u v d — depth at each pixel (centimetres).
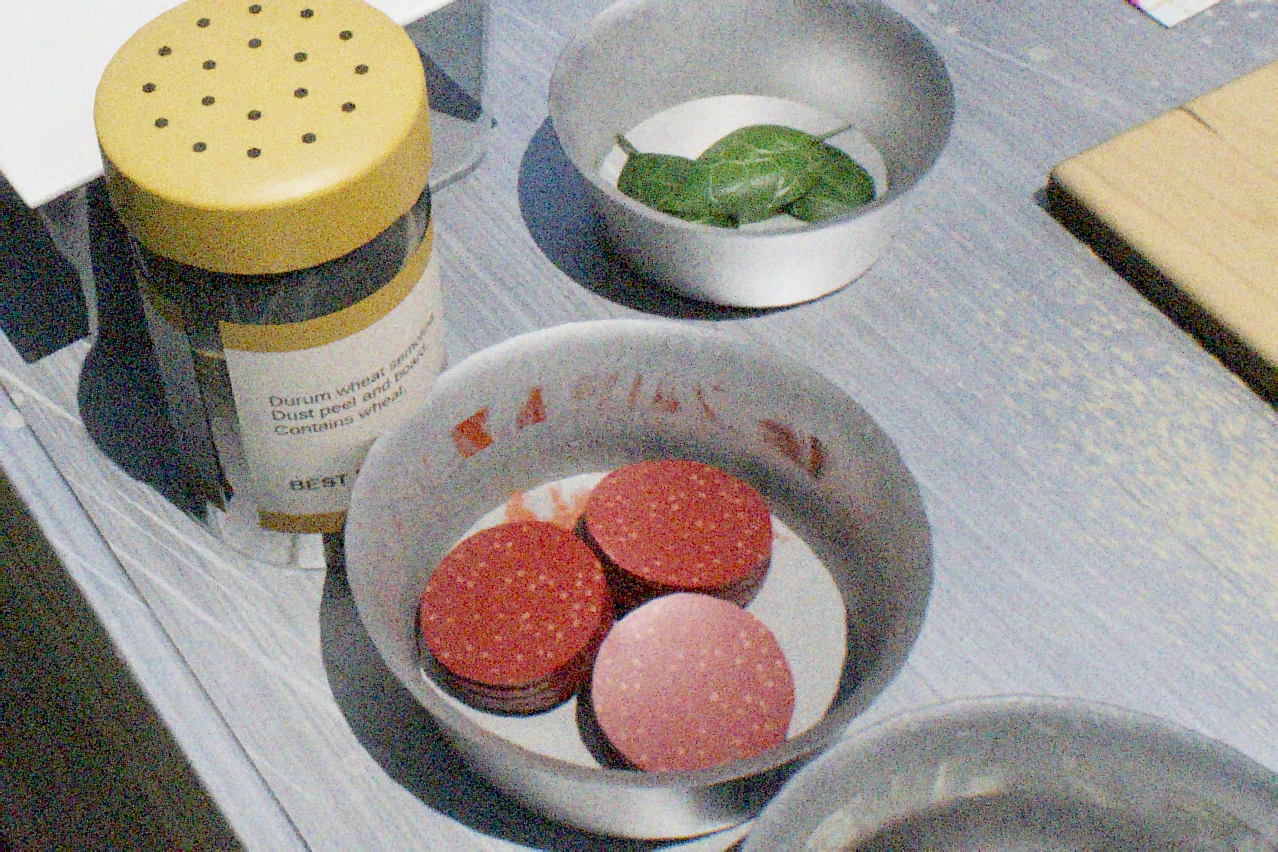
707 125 61.9
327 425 50.2
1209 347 54.5
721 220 58.8
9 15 58.3
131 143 46.7
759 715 47.6
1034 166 59.5
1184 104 58.4
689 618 48.9
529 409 53.1
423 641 51.8
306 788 50.1
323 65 47.4
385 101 46.3
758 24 61.1
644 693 48.3
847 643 50.0
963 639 50.1
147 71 48.2
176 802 49.9
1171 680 48.6
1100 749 42.7
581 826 47.8
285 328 47.9
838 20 59.8
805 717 48.9
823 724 44.5
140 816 66.4
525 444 53.6
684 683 48.2
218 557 54.9
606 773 44.5
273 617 53.4
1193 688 48.4
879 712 49.2
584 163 56.9
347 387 49.5
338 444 50.8
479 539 51.7
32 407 59.2
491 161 62.8
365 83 46.8
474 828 48.8
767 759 44.1
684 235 55.5
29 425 53.1
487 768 47.8
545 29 66.2
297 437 50.5
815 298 57.6
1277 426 52.7
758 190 58.7
